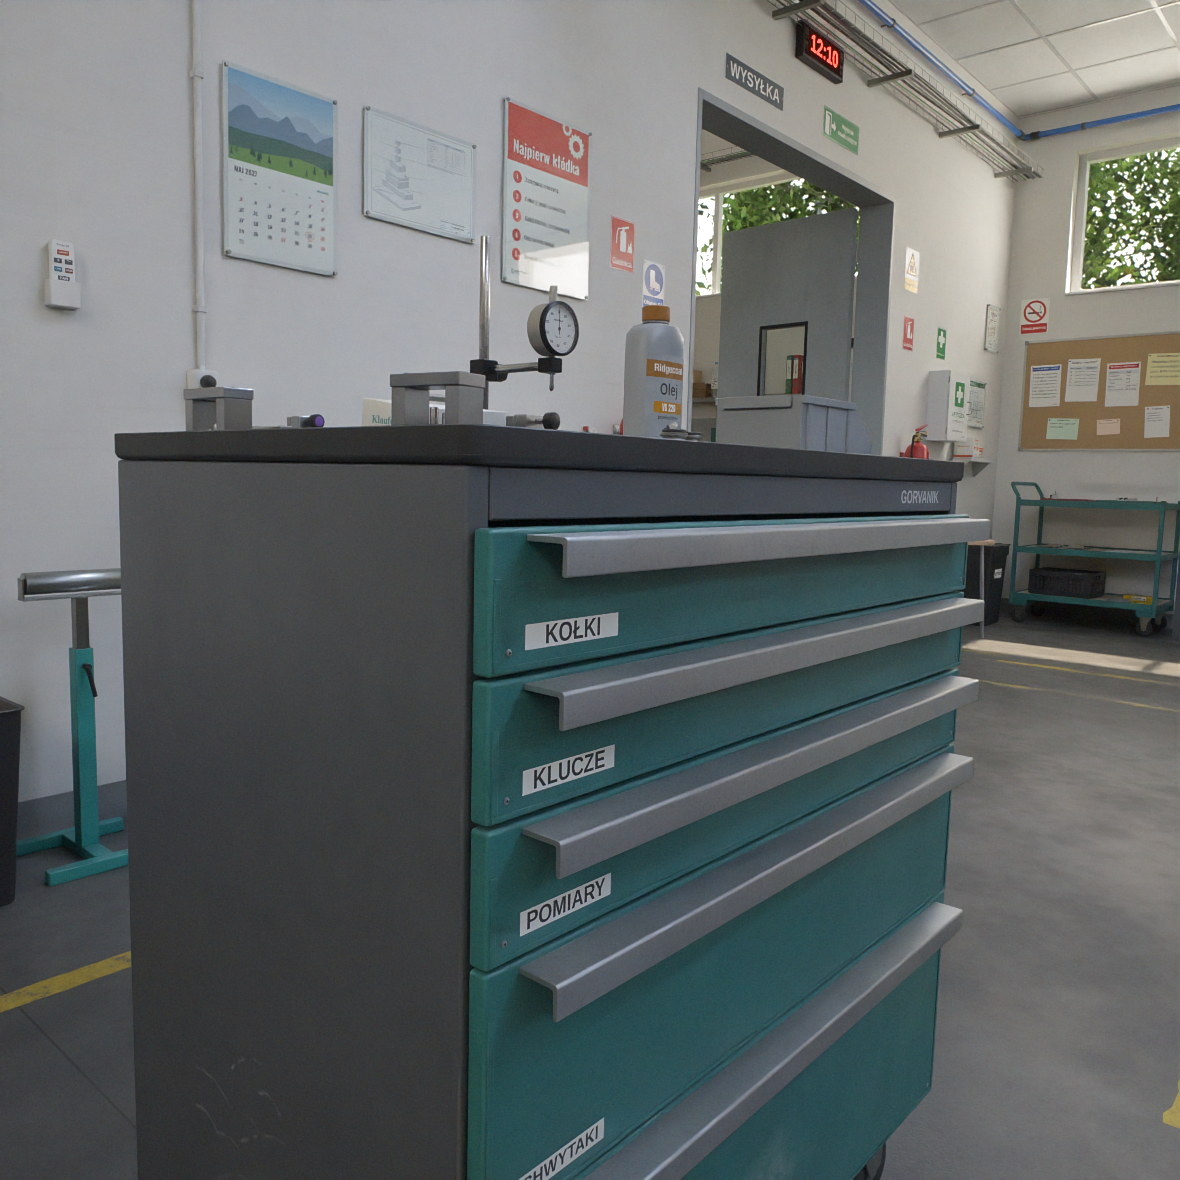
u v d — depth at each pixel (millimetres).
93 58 2346
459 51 3177
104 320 2420
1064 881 2294
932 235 6079
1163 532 6599
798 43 4684
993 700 4235
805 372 6021
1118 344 6698
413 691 623
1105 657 5399
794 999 918
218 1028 829
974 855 2443
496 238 3369
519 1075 633
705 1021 800
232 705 778
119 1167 1278
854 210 5735
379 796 654
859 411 5847
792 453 845
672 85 4019
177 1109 893
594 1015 687
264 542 731
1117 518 6781
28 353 2297
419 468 605
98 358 2417
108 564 2480
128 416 2485
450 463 587
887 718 939
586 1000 624
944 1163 1325
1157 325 6546
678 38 4022
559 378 3666
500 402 3450
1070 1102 1464
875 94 5355
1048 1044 1616
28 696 2364
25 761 2371
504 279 3391
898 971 1017
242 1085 807
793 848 839
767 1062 840
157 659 862
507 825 607
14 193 2245
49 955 1828
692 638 736
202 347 2592
